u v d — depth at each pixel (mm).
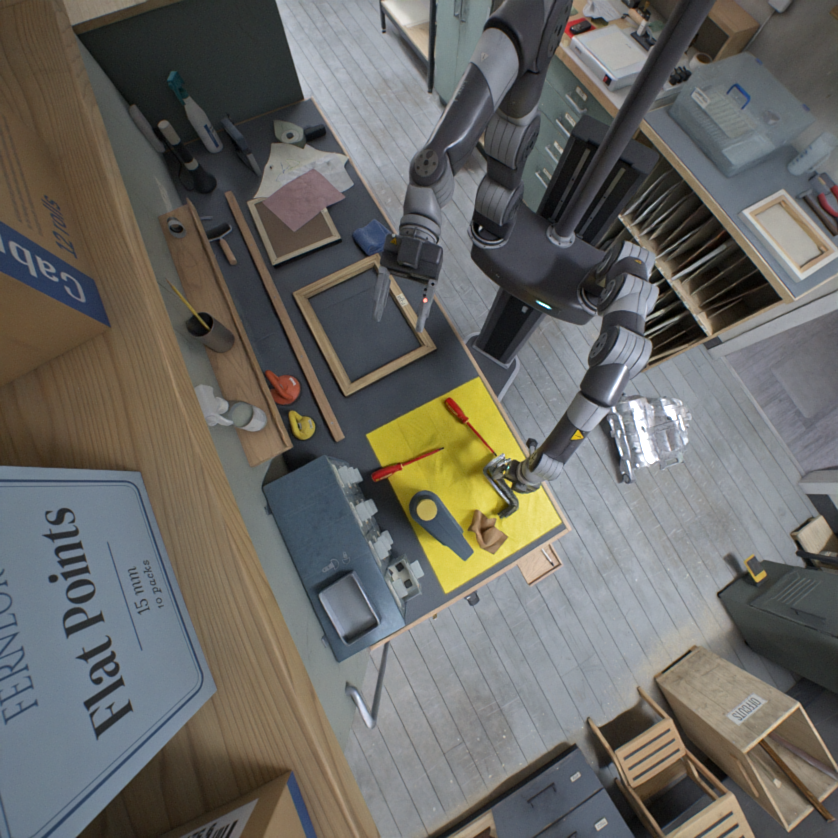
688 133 1238
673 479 1831
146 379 202
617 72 1252
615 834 1060
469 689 1568
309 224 1061
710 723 1251
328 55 2527
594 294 753
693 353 2015
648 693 1581
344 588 617
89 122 251
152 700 132
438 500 671
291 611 537
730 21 1161
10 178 185
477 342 1660
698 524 1778
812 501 1816
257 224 1053
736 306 1499
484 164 2301
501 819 1297
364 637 600
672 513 1788
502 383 1663
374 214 1096
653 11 1424
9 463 188
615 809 1129
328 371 965
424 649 1604
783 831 1160
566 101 1466
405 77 2489
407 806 1446
